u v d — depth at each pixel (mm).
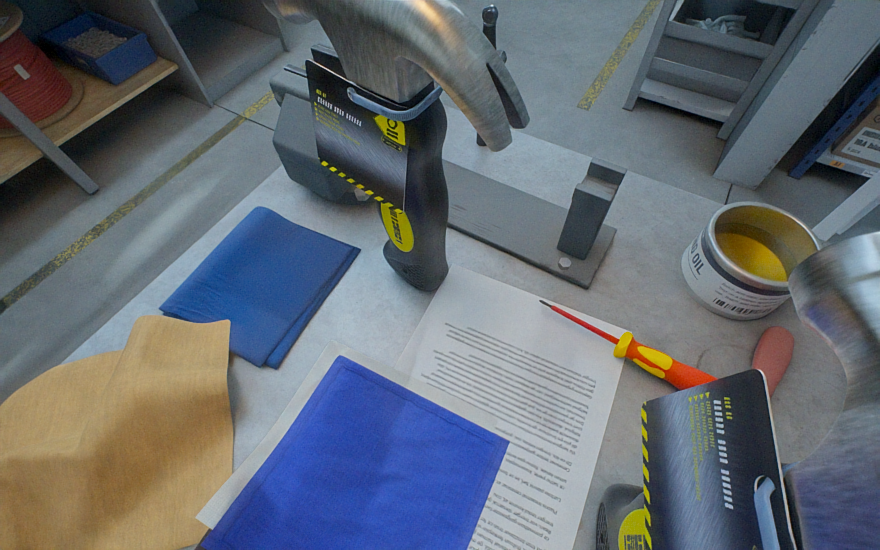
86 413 351
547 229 431
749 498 135
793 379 350
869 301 112
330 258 424
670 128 1813
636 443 328
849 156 1511
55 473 291
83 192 1722
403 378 360
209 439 334
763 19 1954
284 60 2181
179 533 302
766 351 350
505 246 422
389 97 229
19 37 1528
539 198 454
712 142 1759
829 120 1631
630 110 1878
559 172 484
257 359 369
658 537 176
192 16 2312
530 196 456
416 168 268
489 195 458
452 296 402
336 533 300
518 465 322
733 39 1503
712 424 158
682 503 166
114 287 1472
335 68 438
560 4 2390
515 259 423
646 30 2221
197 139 1874
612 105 1906
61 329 1391
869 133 1429
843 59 1192
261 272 417
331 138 282
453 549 293
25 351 1353
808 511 117
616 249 425
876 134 1421
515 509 306
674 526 167
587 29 2244
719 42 1531
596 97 1939
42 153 1571
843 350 118
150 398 312
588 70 2052
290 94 403
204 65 2056
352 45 218
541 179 479
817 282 122
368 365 367
